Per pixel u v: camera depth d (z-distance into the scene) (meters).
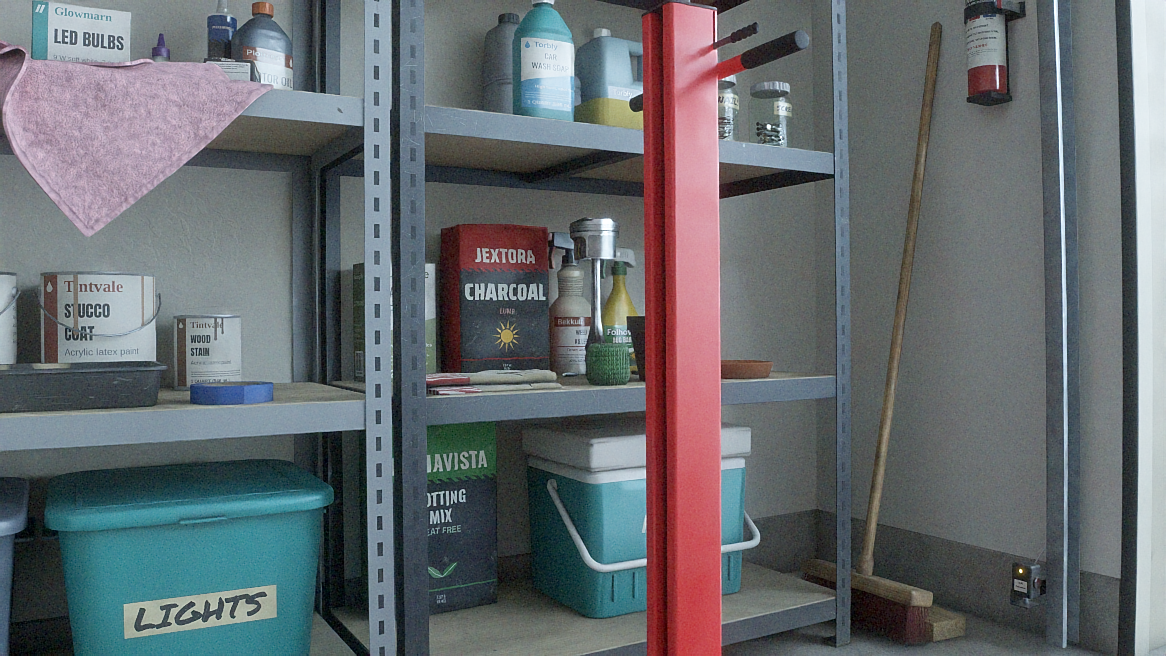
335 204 1.728
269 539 1.270
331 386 1.575
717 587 1.048
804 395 1.719
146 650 1.200
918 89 2.062
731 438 1.779
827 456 2.320
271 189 1.674
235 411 1.209
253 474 1.451
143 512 1.173
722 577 1.777
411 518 1.329
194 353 1.486
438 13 1.839
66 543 1.161
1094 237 1.707
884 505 2.159
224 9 1.565
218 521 1.234
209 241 1.620
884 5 2.143
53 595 1.490
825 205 2.320
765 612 1.676
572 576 1.697
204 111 1.184
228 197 1.636
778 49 0.956
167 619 1.210
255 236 1.660
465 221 1.868
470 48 1.874
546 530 1.783
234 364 1.525
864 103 2.203
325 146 1.608
